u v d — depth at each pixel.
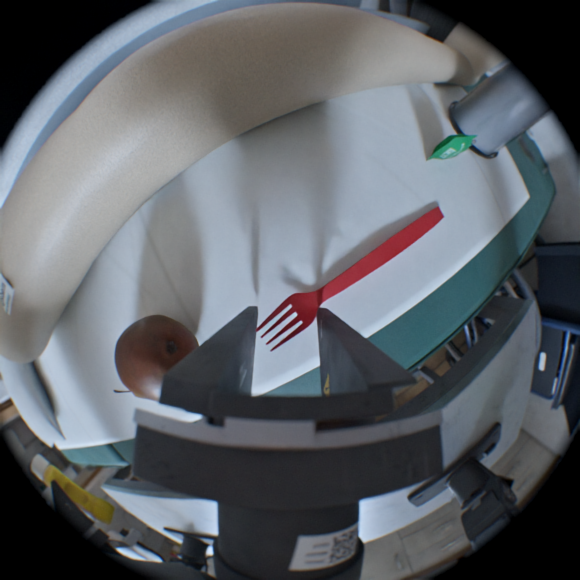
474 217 0.152
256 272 0.158
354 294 0.159
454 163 0.146
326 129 0.146
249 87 0.076
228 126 0.100
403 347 0.165
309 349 0.163
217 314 0.161
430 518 0.396
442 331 0.164
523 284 0.260
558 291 0.179
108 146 0.063
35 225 0.052
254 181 0.151
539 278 0.248
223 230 0.155
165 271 0.158
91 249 0.109
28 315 0.074
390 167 0.149
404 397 0.870
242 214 0.154
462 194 0.150
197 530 0.177
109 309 0.161
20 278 0.055
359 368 0.063
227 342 0.082
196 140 0.095
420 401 0.177
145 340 0.103
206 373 0.057
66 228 0.074
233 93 0.076
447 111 0.138
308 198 0.153
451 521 0.290
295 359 0.164
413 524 0.422
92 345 0.165
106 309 0.161
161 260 0.157
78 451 0.196
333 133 0.146
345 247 0.156
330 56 0.069
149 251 0.156
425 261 0.156
